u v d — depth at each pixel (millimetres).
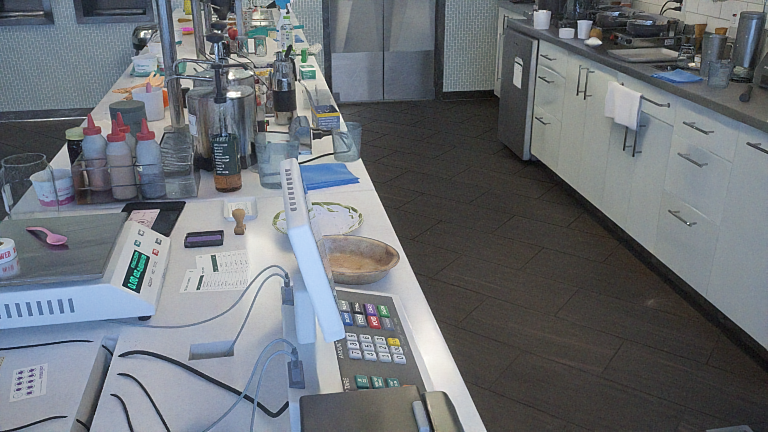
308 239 889
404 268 1474
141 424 1023
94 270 1233
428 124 5732
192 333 1246
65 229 1396
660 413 2389
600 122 3698
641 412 2394
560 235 3726
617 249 3567
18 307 1218
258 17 5229
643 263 3422
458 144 5224
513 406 2426
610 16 3764
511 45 4794
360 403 854
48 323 1240
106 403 1067
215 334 1243
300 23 5958
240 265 1486
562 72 4120
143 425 1021
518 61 4684
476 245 3616
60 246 1324
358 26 6117
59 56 5725
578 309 3024
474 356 2703
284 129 2446
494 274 3322
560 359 2682
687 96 2896
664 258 3185
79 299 1232
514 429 2317
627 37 3733
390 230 1653
